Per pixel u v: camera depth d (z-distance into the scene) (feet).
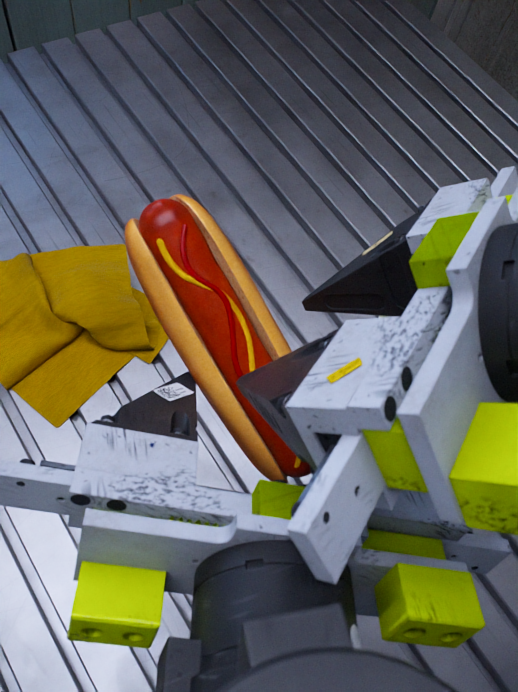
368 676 0.314
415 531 0.767
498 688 1.483
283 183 2.095
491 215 0.602
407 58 2.512
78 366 1.675
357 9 2.623
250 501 0.695
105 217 1.925
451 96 2.458
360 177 2.159
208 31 2.417
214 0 2.515
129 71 2.248
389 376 0.513
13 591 1.400
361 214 2.079
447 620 0.647
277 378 0.664
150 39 2.384
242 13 2.500
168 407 0.809
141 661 1.405
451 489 0.508
